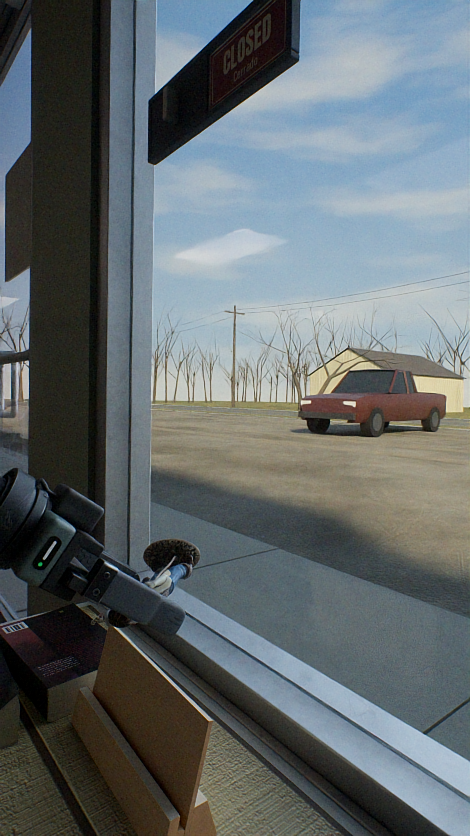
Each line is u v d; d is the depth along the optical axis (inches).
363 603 90.75
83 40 34.48
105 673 20.47
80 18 34.92
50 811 16.07
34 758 18.39
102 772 17.63
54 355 39.41
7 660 23.90
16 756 18.47
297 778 17.74
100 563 10.90
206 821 15.02
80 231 35.00
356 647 74.67
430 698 62.24
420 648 74.70
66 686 20.78
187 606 29.29
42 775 17.57
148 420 34.81
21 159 59.35
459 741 54.37
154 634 27.66
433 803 15.31
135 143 33.55
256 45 22.63
